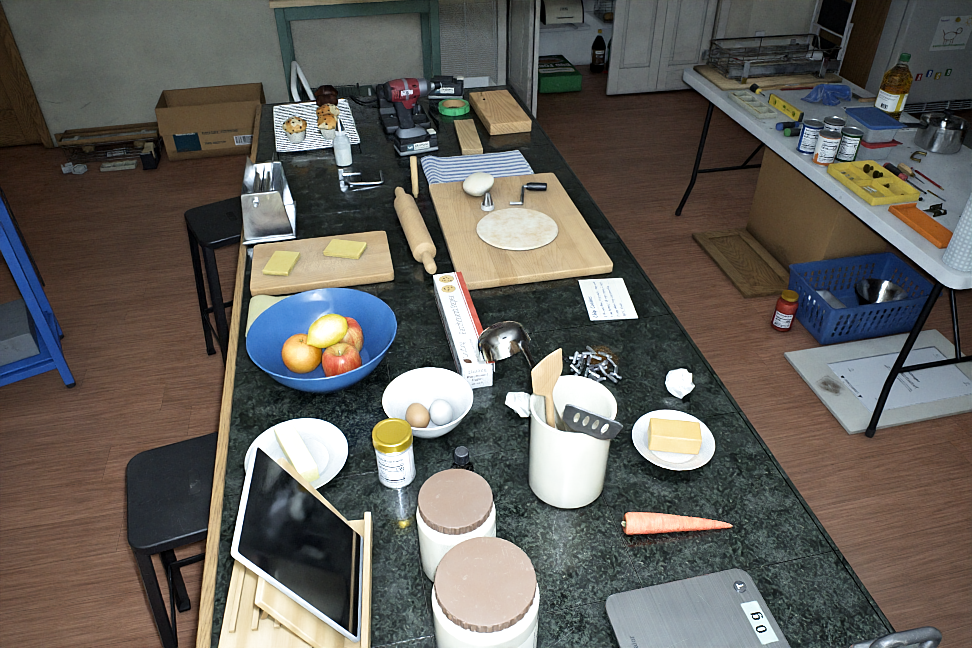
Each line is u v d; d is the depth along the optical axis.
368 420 1.279
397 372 1.382
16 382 2.711
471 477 0.994
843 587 1.011
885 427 2.517
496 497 1.142
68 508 2.239
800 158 2.573
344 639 0.939
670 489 1.154
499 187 1.955
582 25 5.534
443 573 0.839
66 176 4.137
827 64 3.169
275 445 1.220
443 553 0.957
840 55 4.809
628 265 1.684
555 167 2.106
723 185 4.026
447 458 1.208
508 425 1.269
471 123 2.326
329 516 1.001
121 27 4.161
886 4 4.481
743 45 4.893
